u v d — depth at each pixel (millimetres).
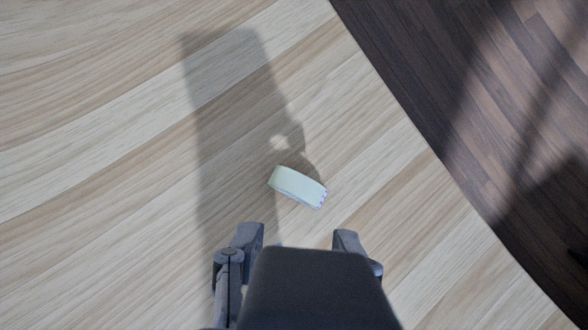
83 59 279
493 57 1469
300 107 323
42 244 262
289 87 322
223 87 305
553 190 1485
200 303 285
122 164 278
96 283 268
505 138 1451
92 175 273
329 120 330
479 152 1413
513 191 1438
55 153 268
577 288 1457
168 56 295
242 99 309
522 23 1515
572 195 1503
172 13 299
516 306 366
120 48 286
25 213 262
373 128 342
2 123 264
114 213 274
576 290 1455
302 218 314
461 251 356
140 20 292
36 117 268
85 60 279
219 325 87
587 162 1534
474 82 1435
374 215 334
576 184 1513
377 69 1321
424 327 337
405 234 341
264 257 57
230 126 304
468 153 1399
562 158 1510
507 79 1478
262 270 52
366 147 338
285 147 316
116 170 277
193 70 300
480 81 1444
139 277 275
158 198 283
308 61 329
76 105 274
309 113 325
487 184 1409
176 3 301
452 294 349
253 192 304
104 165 275
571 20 1567
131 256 275
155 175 284
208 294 287
